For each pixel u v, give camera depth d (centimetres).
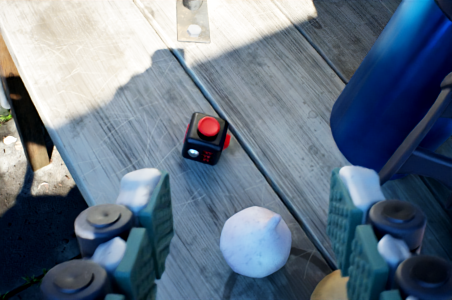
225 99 46.5
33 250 111.2
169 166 41.9
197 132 40.2
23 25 46.1
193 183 41.6
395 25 35.4
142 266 10.3
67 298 8.6
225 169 42.9
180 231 39.2
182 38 48.7
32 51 44.8
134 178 13.2
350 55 53.4
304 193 43.3
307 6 55.9
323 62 51.8
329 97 49.5
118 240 10.6
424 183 47.4
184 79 46.8
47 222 115.7
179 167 42.0
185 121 44.4
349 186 12.5
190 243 38.8
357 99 41.7
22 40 45.2
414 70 34.1
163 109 44.6
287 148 45.3
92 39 46.9
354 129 43.0
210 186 41.7
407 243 10.5
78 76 44.4
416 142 31.9
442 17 29.8
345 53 53.3
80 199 120.7
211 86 47.0
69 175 123.3
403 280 8.8
